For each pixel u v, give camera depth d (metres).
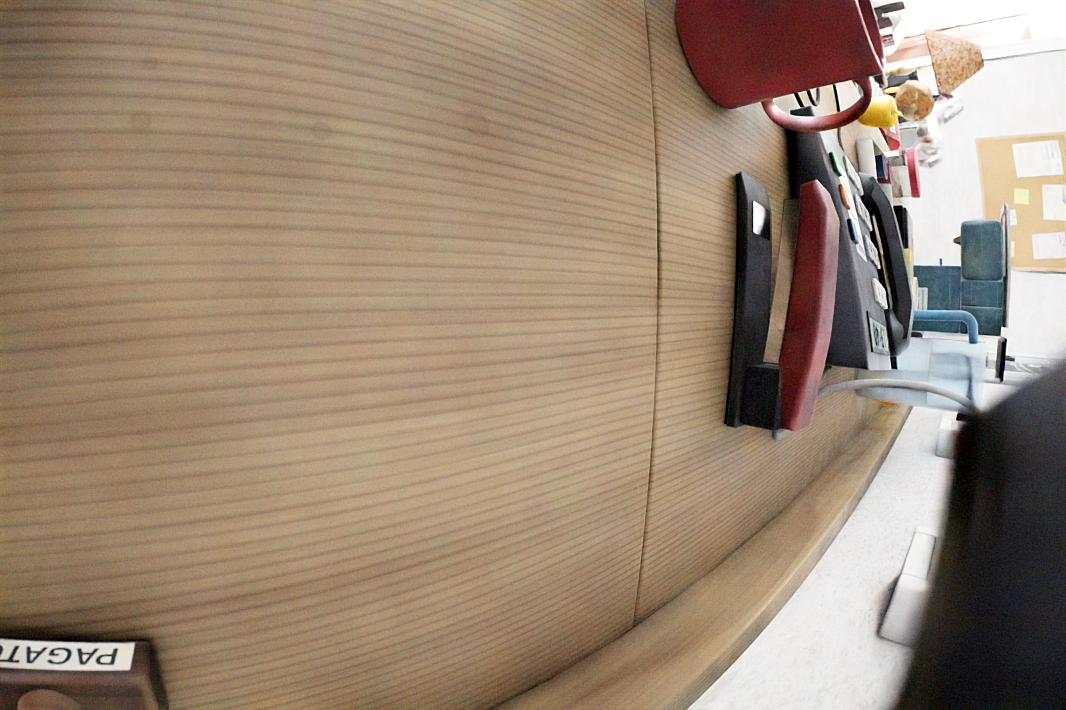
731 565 0.261
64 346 0.069
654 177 0.188
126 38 0.067
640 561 0.207
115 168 0.073
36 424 0.064
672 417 0.209
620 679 0.171
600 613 0.192
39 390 0.065
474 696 0.149
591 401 0.174
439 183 0.128
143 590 0.080
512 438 0.152
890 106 0.411
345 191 0.111
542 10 0.144
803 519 0.311
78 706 0.051
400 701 0.129
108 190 0.073
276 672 0.102
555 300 0.158
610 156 0.171
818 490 0.361
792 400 0.211
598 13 0.162
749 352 0.241
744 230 0.232
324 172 0.107
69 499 0.069
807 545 0.271
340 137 0.108
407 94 0.118
